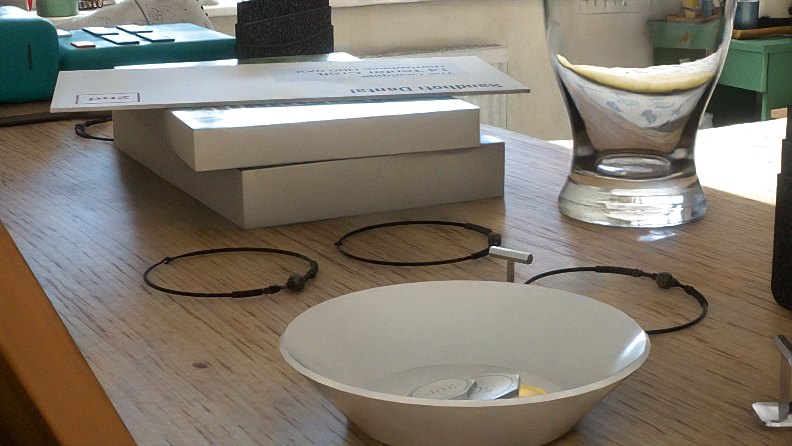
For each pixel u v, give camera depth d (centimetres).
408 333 44.7
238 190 61.7
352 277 55.0
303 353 41.1
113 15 160.6
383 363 43.7
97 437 31.3
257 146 61.5
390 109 64.6
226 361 46.3
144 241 60.2
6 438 37.7
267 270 56.0
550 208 64.9
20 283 29.5
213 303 52.1
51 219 63.9
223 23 377.0
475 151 66.0
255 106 65.6
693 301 51.8
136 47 94.5
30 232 61.8
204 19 164.6
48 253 58.6
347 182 63.4
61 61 92.9
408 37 406.3
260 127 61.4
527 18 425.6
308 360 40.9
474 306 45.4
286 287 52.9
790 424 40.4
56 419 30.6
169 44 95.5
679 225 61.9
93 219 63.8
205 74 73.4
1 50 90.3
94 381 31.0
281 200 62.2
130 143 75.8
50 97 92.8
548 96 435.6
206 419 41.6
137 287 54.0
